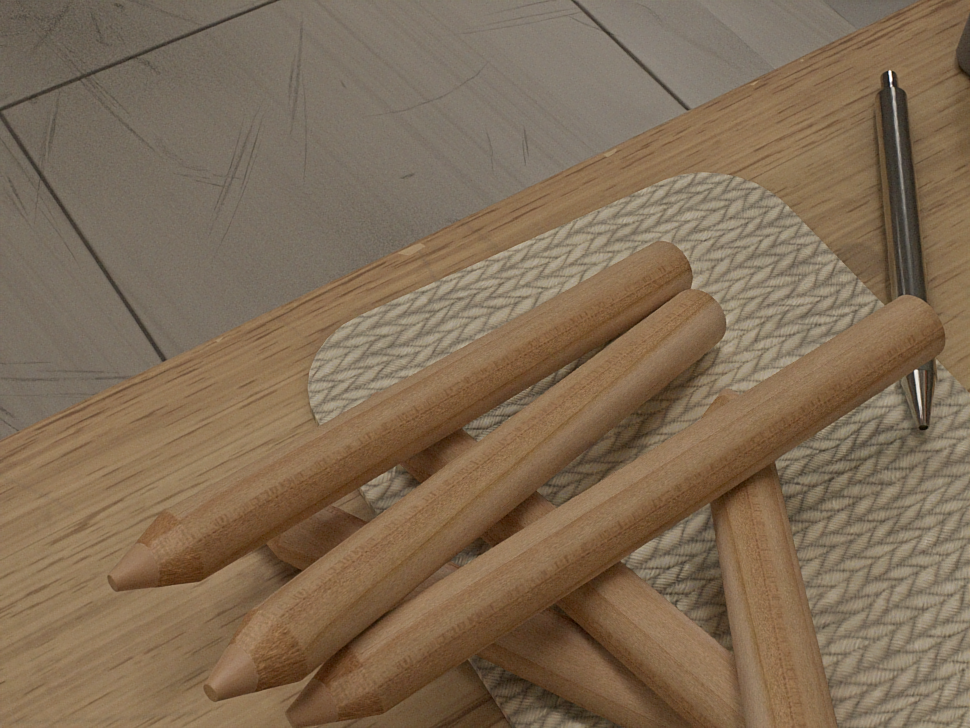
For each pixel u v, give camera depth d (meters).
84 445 0.391
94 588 0.367
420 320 0.415
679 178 0.449
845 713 0.348
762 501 0.340
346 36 1.603
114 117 1.523
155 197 1.458
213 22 1.612
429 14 1.627
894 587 0.368
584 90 1.560
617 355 0.373
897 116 0.457
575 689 0.337
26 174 1.472
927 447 0.393
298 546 0.355
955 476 0.388
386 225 1.442
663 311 0.393
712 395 0.401
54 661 0.355
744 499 0.342
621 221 0.438
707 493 0.335
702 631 0.323
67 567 0.370
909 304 0.363
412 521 0.316
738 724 0.306
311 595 0.296
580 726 0.345
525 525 0.347
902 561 0.372
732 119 0.469
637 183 0.452
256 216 1.446
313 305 0.421
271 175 1.478
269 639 0.288
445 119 1.530
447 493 0.325
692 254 0.431
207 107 1.534
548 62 1.584
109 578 0.312
